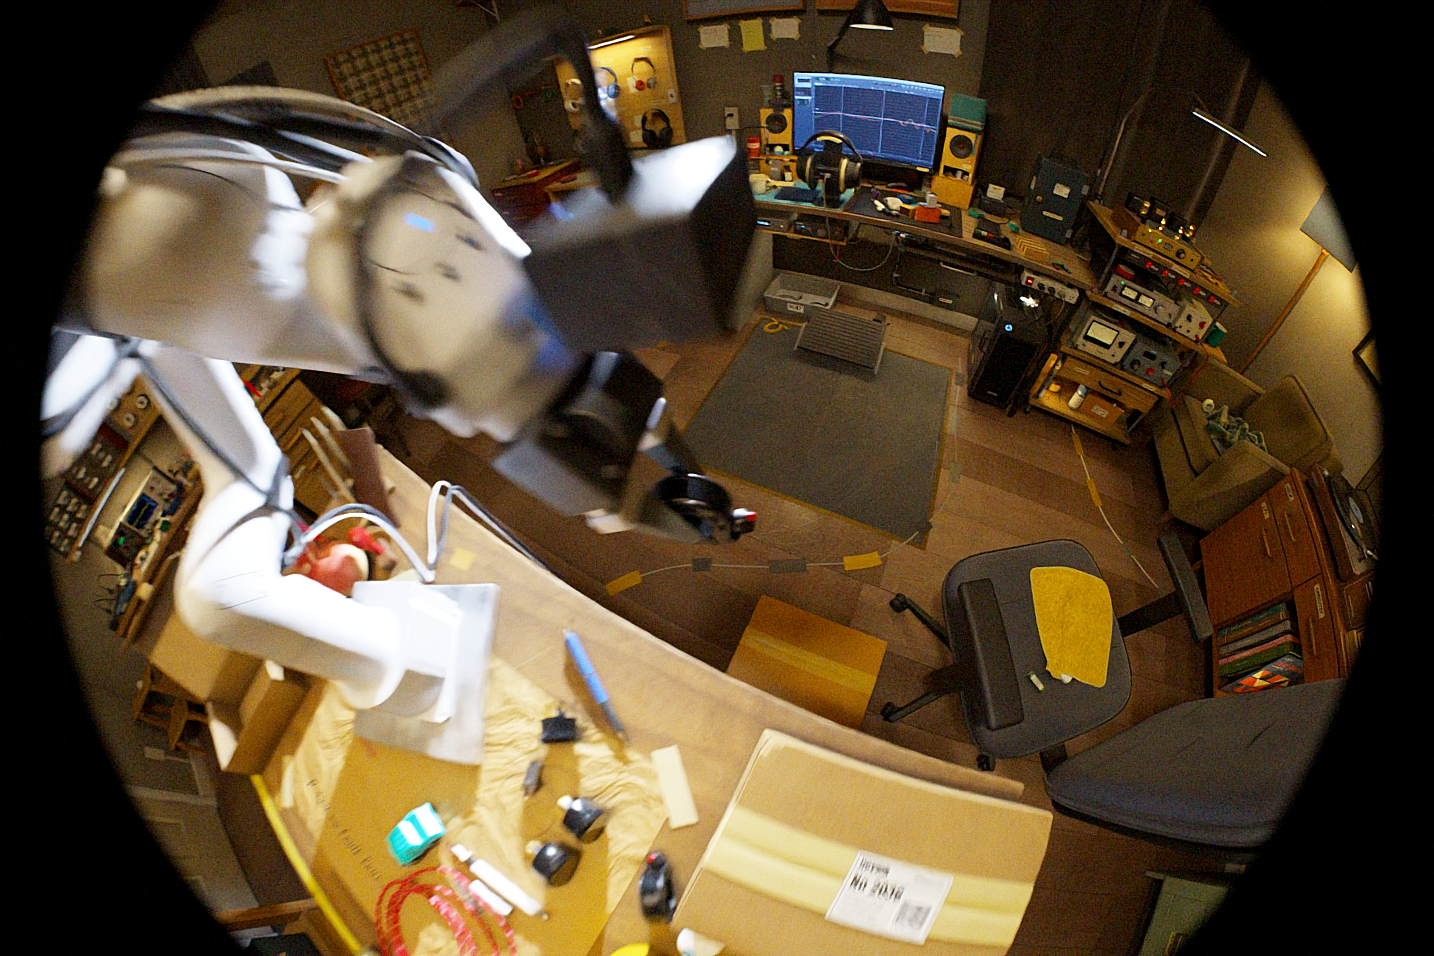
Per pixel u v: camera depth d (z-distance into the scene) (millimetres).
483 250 111
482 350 116
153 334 51
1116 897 404
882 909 148
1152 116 626
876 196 1305
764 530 1368
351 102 1049
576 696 349
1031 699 559
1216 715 238
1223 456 724
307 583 228
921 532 1284
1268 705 161
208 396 147
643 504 186
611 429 148
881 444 1523
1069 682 555
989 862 151
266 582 180
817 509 1390
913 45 984
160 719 605
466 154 1837
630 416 156
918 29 920
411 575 443
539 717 337
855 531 1323
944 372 1726
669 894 229
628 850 257
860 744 298
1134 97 610
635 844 261
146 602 191
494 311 115
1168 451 1069
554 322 90
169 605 232
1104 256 975
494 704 345
